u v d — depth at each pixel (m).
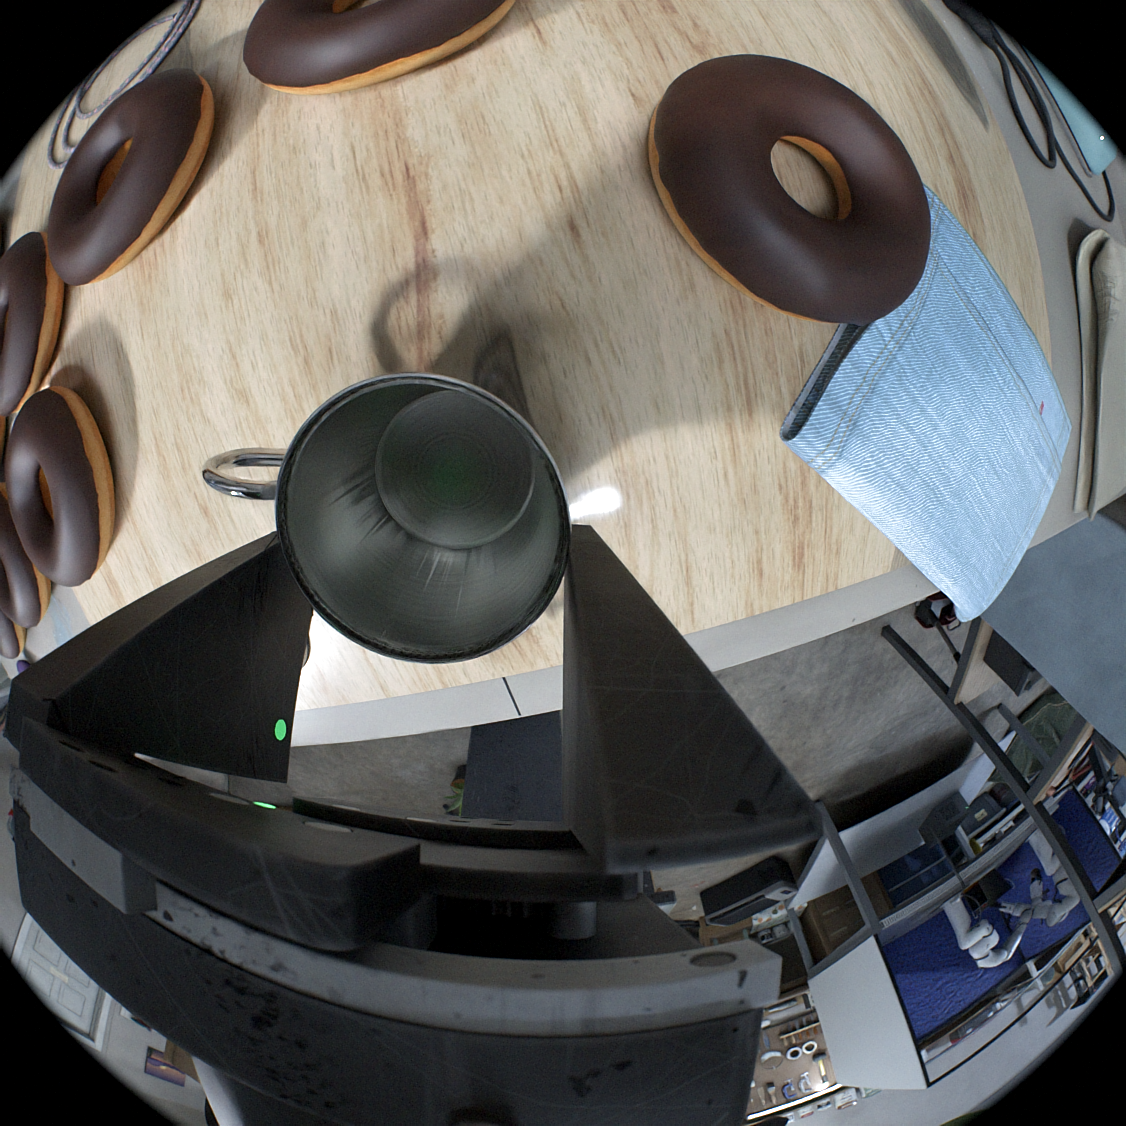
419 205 0.106
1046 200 0.077
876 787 1.944
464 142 0.096
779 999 1.690
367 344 0.125
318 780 1.553
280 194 0.094
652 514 0.159
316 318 0.119
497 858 0.051
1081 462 0.154
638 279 0.123
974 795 1.963
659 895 0.246
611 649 0.057
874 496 0.151
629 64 0.082
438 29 0.054
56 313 0.075
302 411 0.132
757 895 1.977
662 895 0.246
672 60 0.080
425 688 0.187
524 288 0.122
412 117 0.088
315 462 0.098
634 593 0.076
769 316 0.129
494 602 0.123
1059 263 0.097
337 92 0.070
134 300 0.097
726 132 0.071
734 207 0.084
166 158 0.054
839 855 1.547
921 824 1.924
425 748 1.466
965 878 1.089
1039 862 1.133
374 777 1.539
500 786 0.400
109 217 0.053
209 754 0.061
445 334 0.127
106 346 0.101
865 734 1.671
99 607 0.157
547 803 0.386
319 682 0.183
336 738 0.201
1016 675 0.747
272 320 0.116
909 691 1.582
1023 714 1.946
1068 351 0.124
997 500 0.160
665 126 0.078
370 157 0.094
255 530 0.149
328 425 0.090
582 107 0.092
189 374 0.118
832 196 0.106
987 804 2.245
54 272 0.061
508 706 0.195
